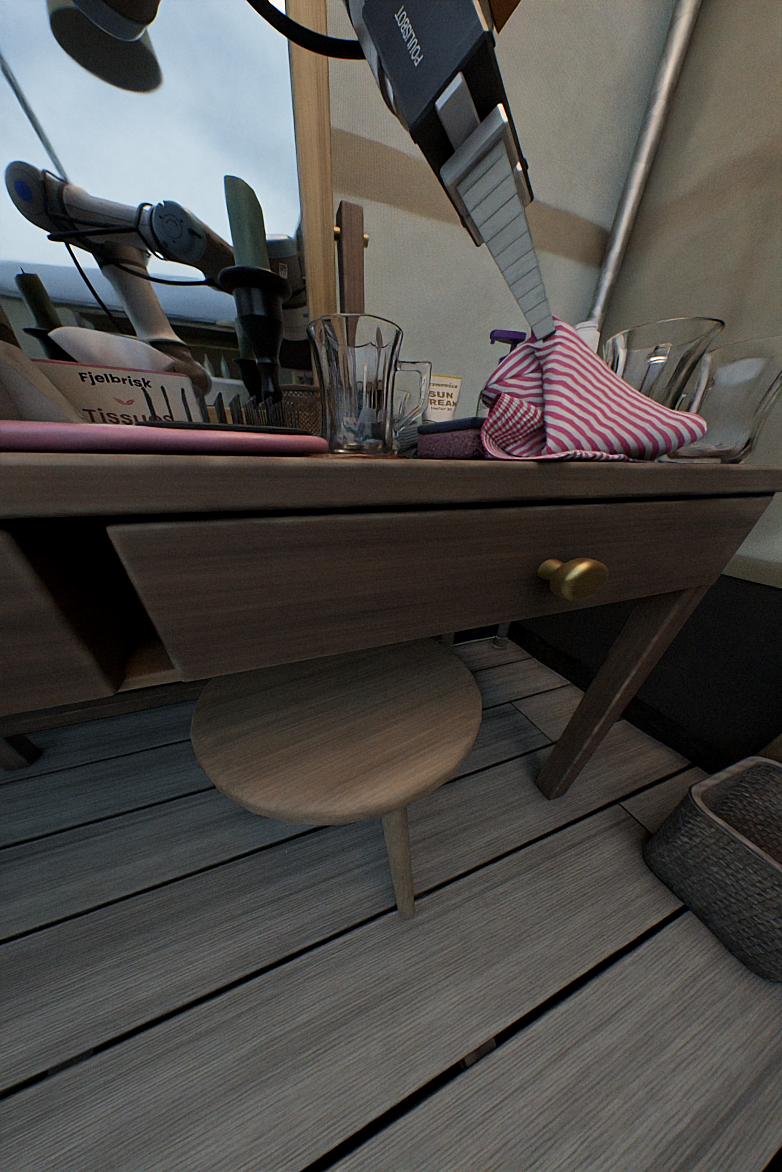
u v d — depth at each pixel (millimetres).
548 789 585
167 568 128
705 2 441
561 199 527
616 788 617
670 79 459
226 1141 293
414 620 192
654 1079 325
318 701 342
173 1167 282
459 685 369
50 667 133
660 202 523
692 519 234
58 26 262
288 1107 309
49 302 345
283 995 373
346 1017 359
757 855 352
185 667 155
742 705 552
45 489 100
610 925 433
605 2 432
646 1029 354
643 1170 283
